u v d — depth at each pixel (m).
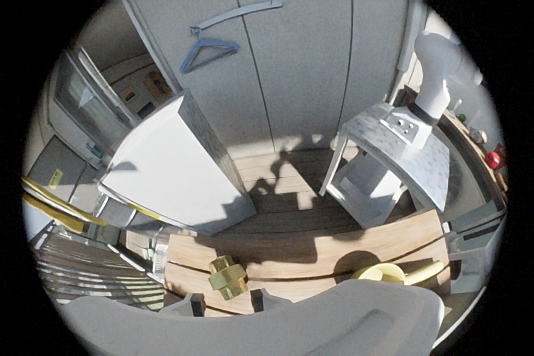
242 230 0.928
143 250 0.903
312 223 0.849
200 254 0.178
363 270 0.103
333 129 0.959
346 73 0.535
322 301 0.053
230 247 0.177
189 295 0.071
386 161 0.299
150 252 0.887
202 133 0.435
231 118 0.900
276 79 0.639
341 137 0.426
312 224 0.846
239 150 1.221
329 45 0.406
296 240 0.165
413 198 0.608
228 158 0.902
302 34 0.378
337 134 1.002
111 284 0.284
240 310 0.125
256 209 0.994
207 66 0.531
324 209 0.879
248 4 0.237
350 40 0.347
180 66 0.490
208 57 0.460
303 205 0.931
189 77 0.570
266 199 1.020
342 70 0.524
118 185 0.273
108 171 0.227
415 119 0.217
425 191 0.196
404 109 0.248
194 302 0.064
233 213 0.797
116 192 0.287
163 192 0.411
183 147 0.329
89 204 1.044
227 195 0.619
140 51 1.325
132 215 0.583
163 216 0.512
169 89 2.767
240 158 1.318
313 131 1.001
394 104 0.610
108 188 0.253
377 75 0.475
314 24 0.315
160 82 2.430
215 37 0.383
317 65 0.531
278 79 0.639
